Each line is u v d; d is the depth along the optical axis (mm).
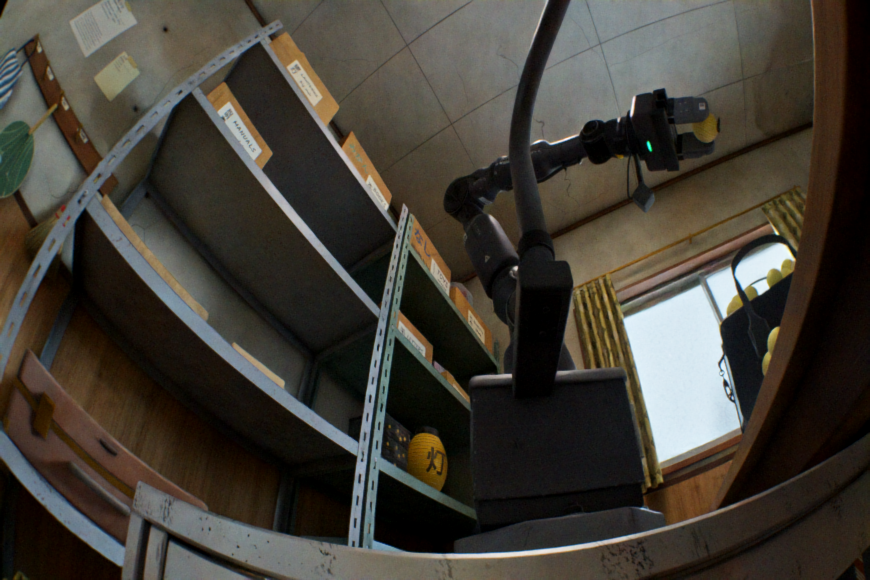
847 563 77
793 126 1619
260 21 1228
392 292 1207
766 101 1553
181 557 93
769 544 97
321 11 1300
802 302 227
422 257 1569
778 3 1105
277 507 890
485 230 598
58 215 320
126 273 417
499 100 1717
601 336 1754
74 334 386
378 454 894
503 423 323
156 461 566
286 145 1059
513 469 298
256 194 781
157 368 631
